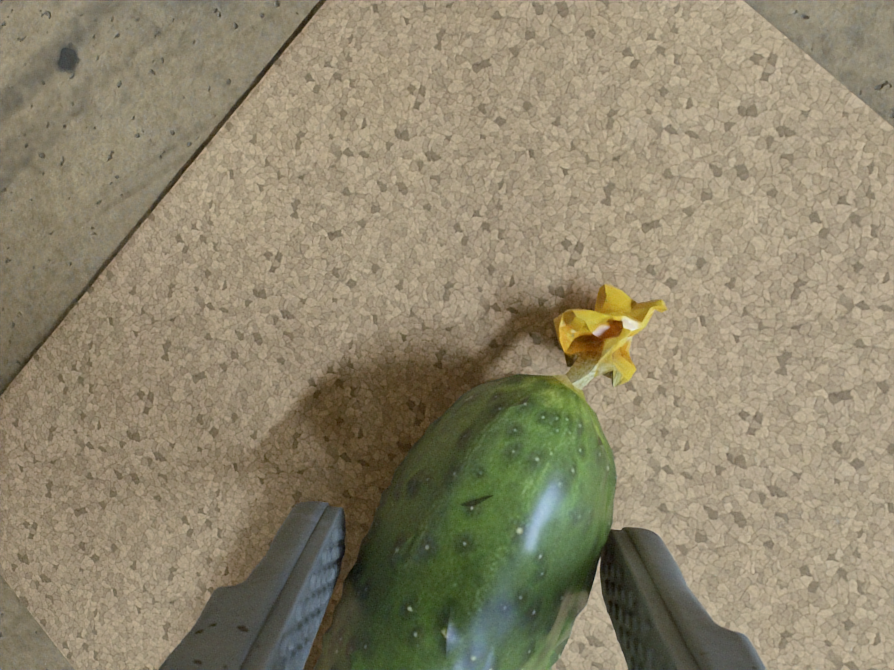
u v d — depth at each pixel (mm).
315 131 157
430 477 115
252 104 161
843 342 132
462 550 105
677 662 87
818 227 132
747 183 135
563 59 143
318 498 160
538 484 106
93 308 174
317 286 159
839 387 133
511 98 146
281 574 101
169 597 171
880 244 130
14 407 181
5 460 182
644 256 141
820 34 135
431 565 107
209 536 168
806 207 133
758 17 134
